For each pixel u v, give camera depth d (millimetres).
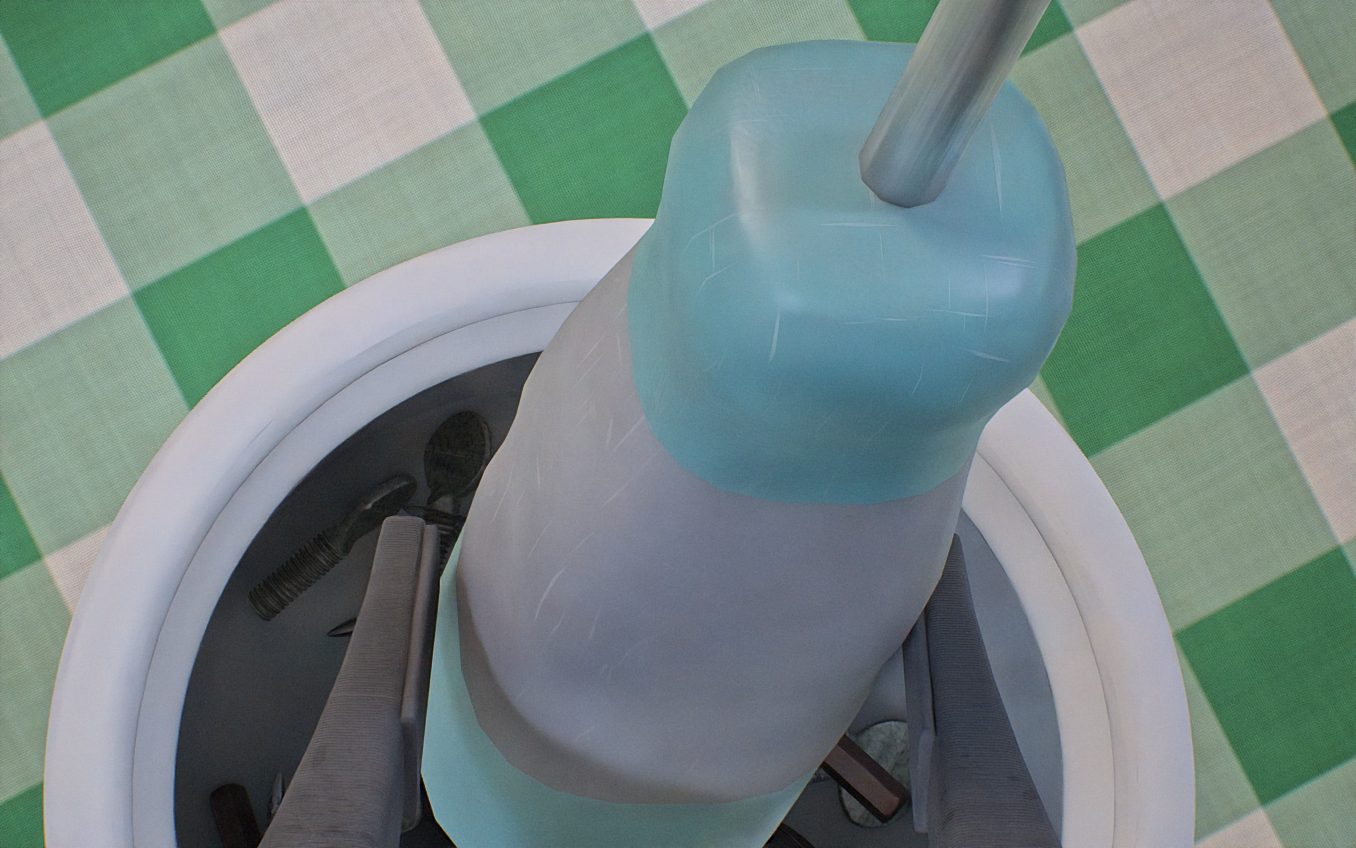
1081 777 456
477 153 664
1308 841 663
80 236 659
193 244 660
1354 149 674
